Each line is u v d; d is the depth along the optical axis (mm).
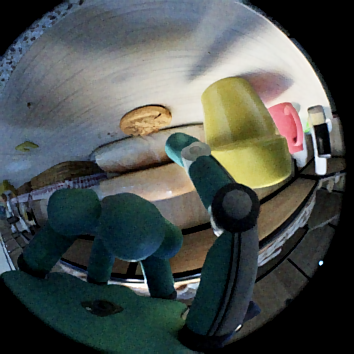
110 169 204
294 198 263
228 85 61
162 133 193
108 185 194
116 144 188
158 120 122
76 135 118
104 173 394
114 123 126
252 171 54
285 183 446
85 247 447
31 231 425
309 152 359
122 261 353
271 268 205
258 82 55
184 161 55
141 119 108
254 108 52
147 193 191
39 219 654
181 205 521
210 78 66
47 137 85
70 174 231
